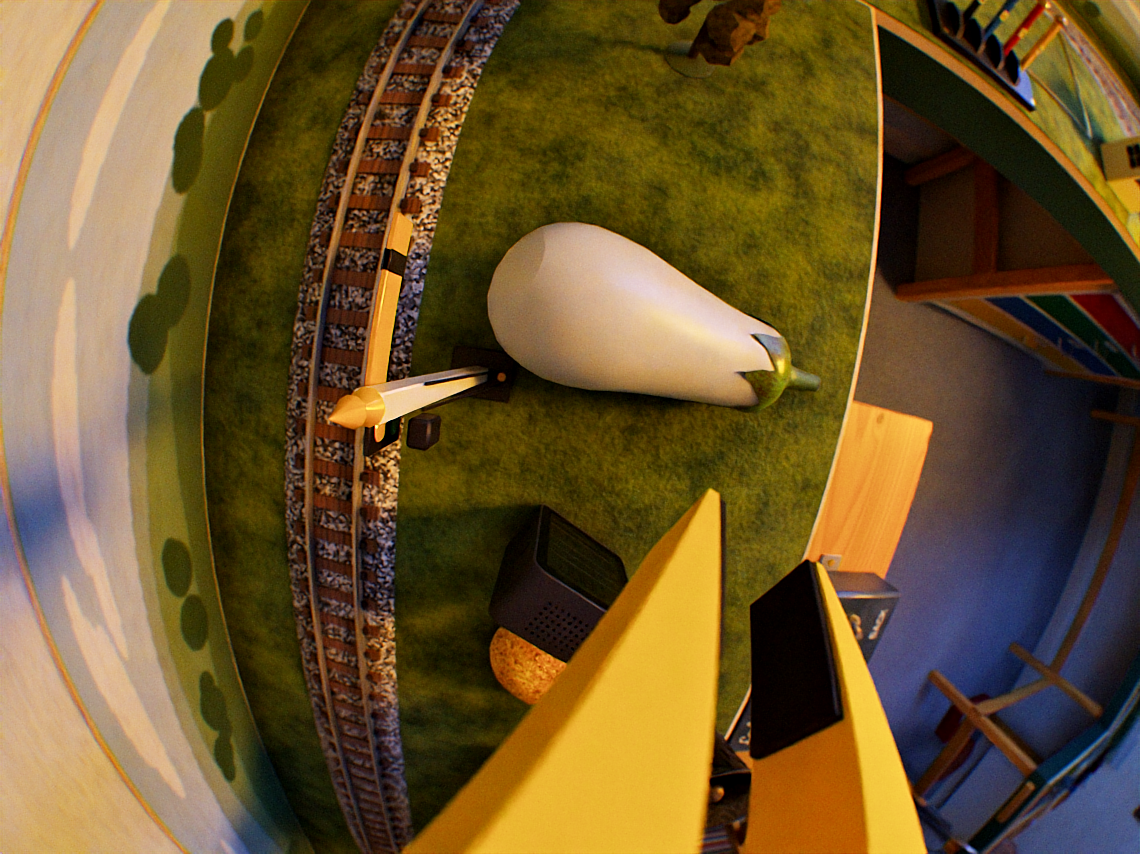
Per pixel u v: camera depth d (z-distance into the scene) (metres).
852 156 0.229
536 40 0.204
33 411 0.090
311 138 0.205
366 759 0.286
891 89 0.301
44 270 0.082
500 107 0.213
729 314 0.196
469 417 0.245
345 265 0.221
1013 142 0.271
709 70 0.213
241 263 0.216
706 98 0.218
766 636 0.064
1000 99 0.225
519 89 0.211
